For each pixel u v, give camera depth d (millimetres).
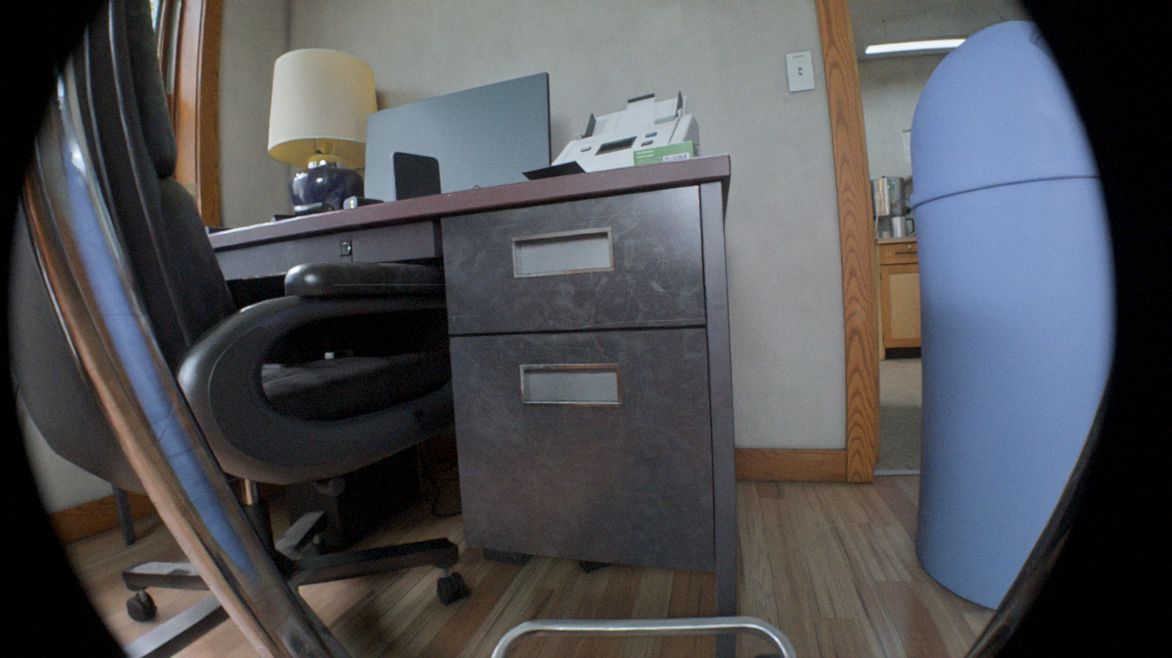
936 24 2993
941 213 788
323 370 683
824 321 1338
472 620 848
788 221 1356
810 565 937
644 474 652
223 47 1608
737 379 1421
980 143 695
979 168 702
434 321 1547
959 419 769
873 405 1290
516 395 707
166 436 130
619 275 650
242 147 1704
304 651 179
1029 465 653
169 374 134
